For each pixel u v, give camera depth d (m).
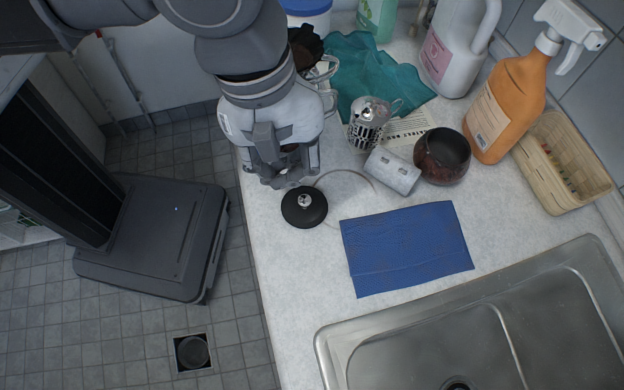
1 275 1.237
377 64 0.546
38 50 0.172
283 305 0.390
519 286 0.500
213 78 1.500
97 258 1.044
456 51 0.479
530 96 0.363
